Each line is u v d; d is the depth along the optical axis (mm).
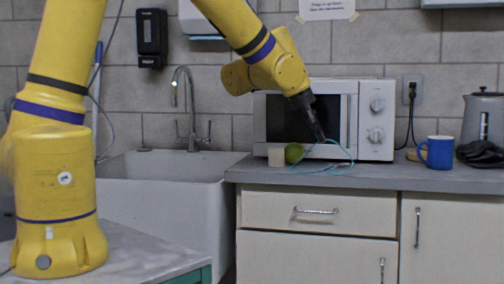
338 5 2034
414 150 1793
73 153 1040
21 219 1049
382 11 2001
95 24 1229
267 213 1630
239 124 2195
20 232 1058
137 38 2150
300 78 1387
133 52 2261
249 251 1661
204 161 2124
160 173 2173
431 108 2007
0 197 2302
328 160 1774
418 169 1616
